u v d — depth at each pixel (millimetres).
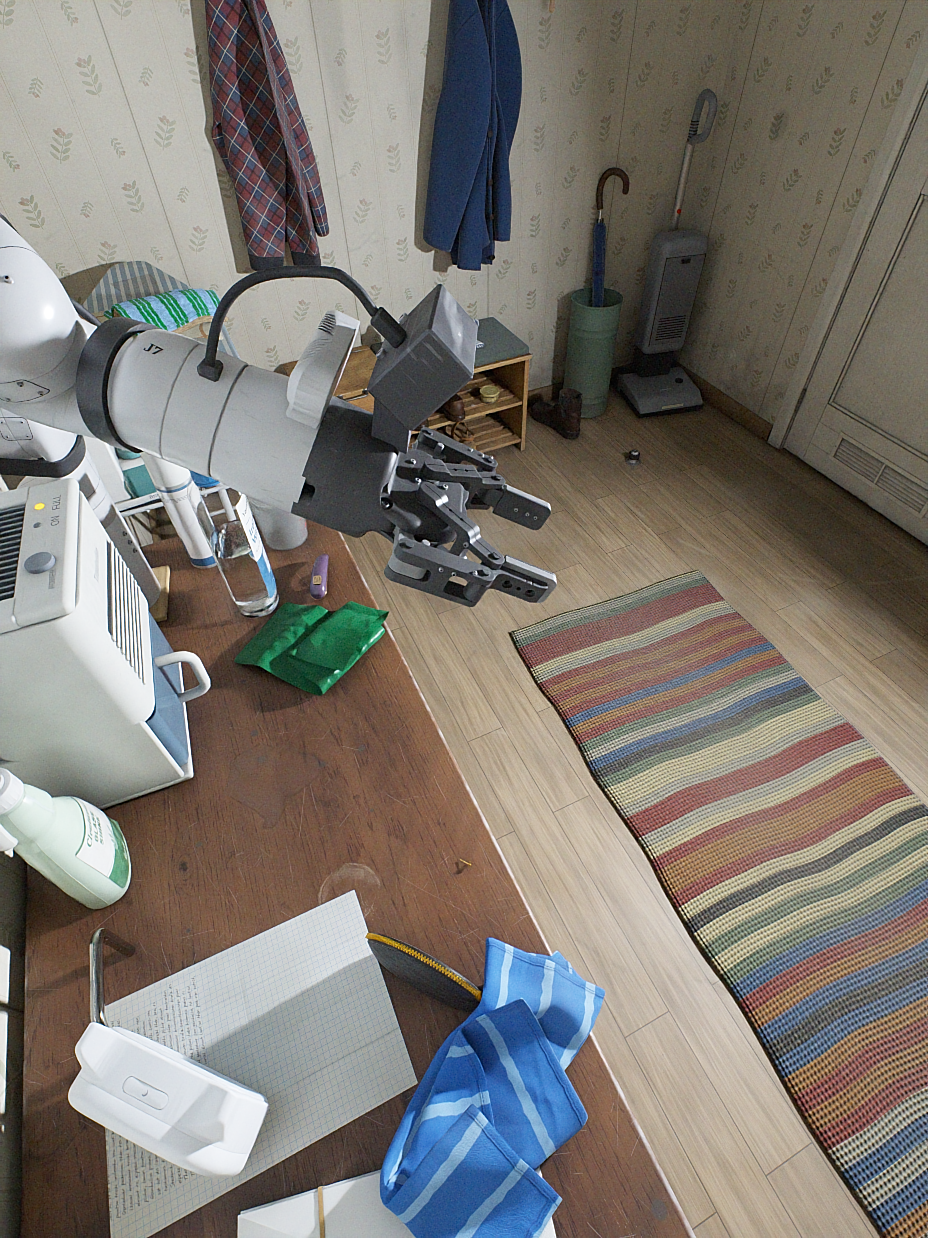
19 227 1713
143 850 645
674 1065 1204
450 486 402
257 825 660
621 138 2238
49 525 549
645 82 2145
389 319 309
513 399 2463
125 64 1590
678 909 1384
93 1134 493
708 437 2643
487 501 439
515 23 1878
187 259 1928
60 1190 472
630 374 2850
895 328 2013
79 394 327
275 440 337
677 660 1850
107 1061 441
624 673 1824
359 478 351
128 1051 444
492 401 2444
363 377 2164
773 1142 1124
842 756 1622
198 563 923
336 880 619
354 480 350
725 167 2371
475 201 2016
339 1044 528
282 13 1649
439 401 314
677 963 1321
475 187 1992
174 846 647
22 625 482
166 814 671
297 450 341
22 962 601
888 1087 1168
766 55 2088
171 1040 533
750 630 1915
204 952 579
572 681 1806
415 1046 526
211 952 579
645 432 2682
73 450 688
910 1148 1108
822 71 1944
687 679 1803
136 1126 415
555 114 2093
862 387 2179
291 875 624
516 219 2274
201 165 1789
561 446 2629
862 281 2046
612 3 1949
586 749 1657
